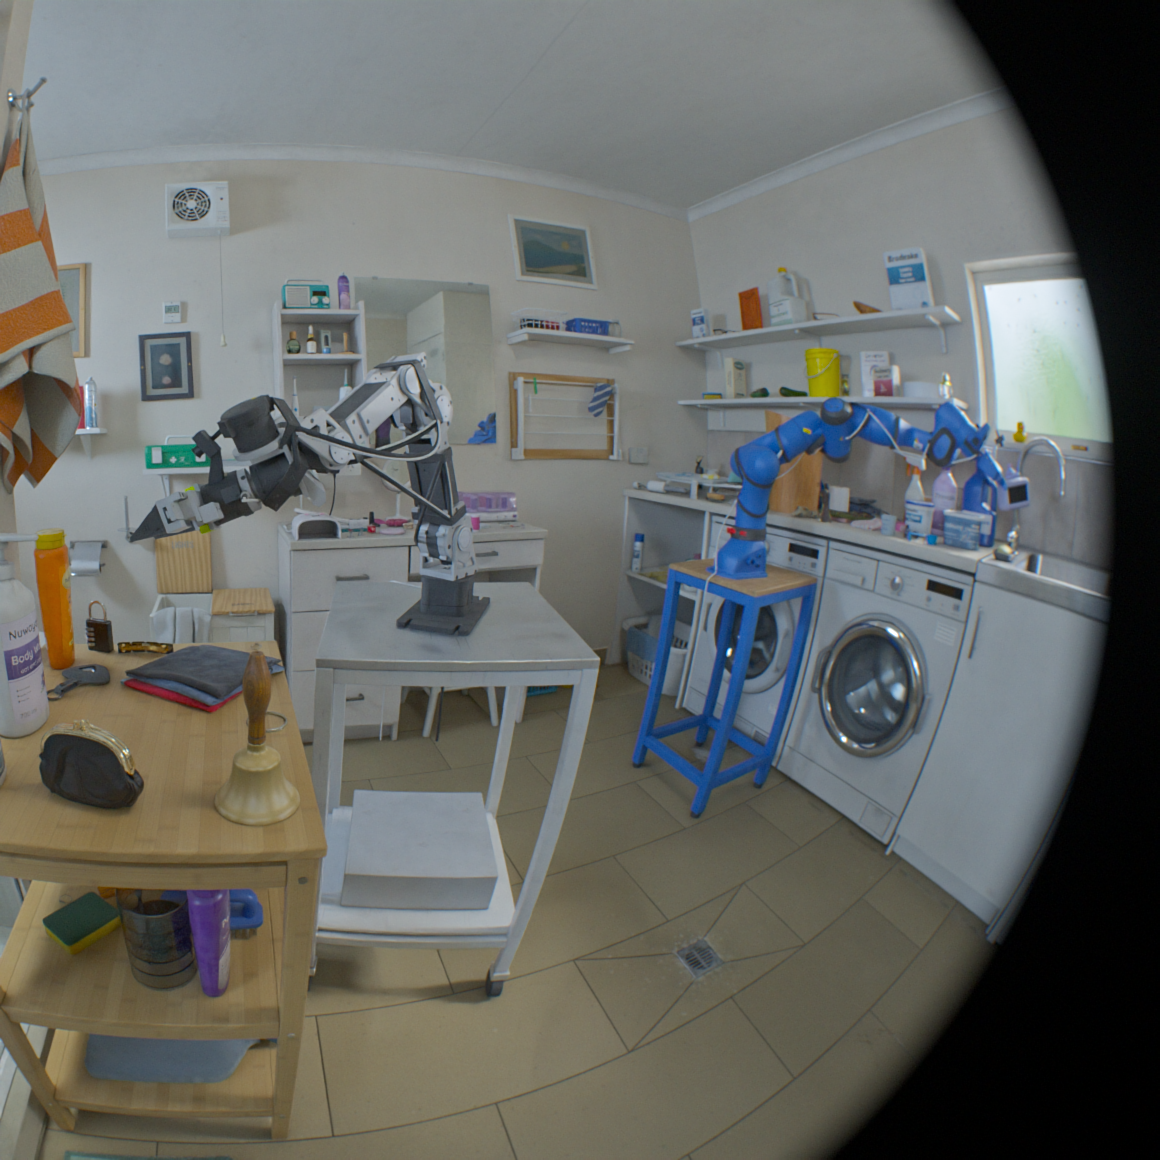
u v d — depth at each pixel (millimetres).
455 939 812
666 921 827
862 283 1069
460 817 1049
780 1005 419
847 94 647
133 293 2153
